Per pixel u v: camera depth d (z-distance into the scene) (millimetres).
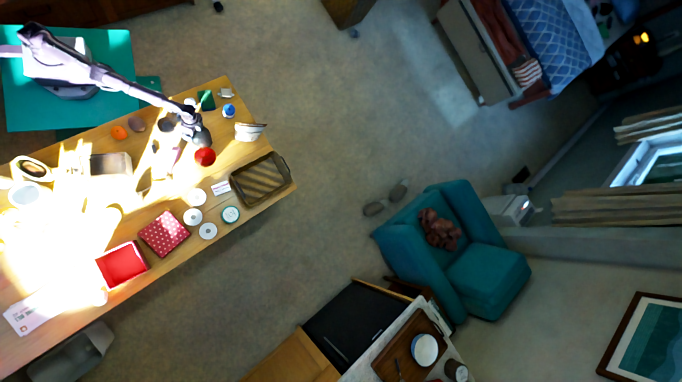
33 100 1300
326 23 2687
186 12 2224
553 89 3033
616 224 1986
